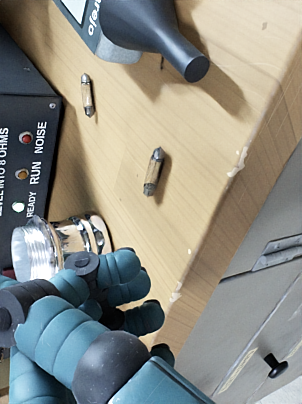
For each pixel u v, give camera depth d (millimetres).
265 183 206
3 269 403
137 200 259
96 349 102
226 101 185
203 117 199
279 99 168
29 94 306
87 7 225
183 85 210
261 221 269
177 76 213
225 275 295
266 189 210
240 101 178
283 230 297
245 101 176
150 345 266
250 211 217
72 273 152
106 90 279
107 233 292
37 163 347
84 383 99
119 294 171
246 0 170
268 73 164
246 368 513
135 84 247
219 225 209
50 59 358
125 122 262
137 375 97
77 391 100
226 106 186
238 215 213
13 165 336
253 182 199
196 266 225
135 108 250
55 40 345
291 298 418
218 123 191
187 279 230
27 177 351
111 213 291
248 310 372
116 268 157
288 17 154
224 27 182
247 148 179
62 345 105
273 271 341
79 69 311
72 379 102
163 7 191
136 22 192
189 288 239
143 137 246
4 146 321
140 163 252
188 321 270
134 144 256
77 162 332
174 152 222
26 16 399
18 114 310
